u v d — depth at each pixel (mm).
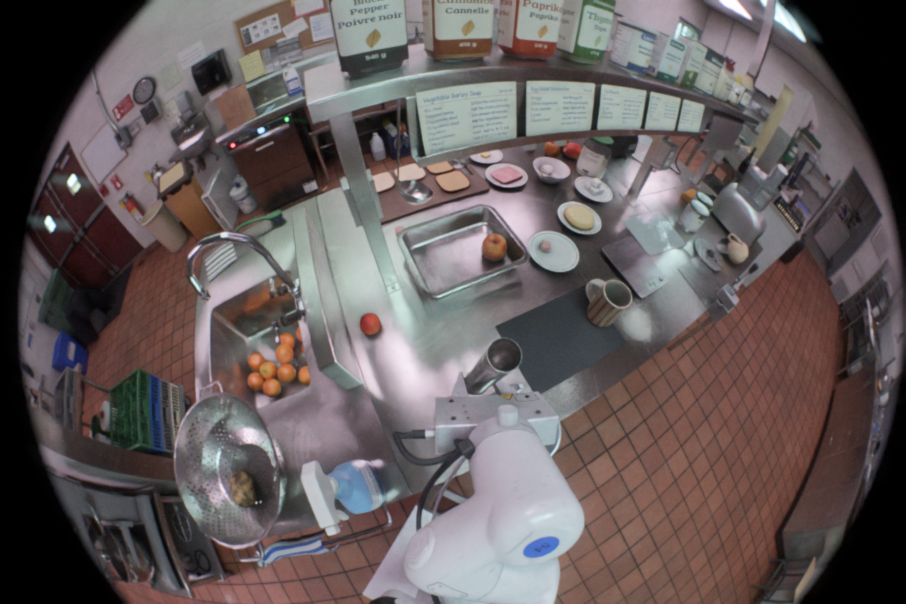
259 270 829
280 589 907
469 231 894
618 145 1112
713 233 972
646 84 381
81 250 1281
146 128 1150
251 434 556
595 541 1127
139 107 917
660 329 740
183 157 1522
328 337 538
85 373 1292
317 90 265
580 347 710
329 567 1038
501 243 782
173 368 1512
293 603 872
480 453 229
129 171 1295
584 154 995
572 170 1093
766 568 661
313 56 1727
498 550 145
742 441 1296
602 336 725
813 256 2429
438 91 298
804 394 1375
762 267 1570
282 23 1263
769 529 869
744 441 1293
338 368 538
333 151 2738
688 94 424
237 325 891
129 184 1389
